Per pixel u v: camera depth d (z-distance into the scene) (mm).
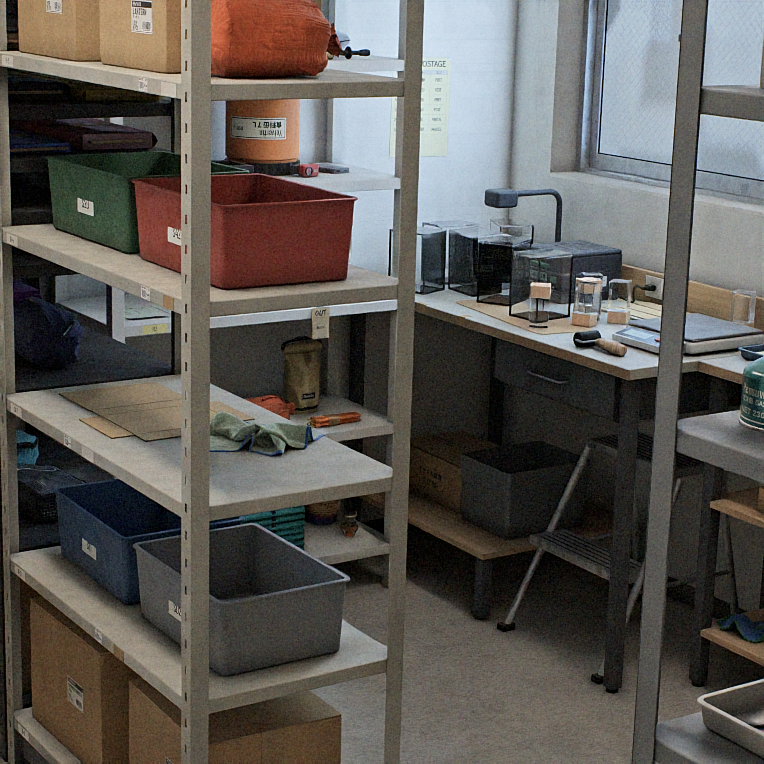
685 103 1884
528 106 5365
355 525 5055
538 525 4935
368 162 5181
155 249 3211
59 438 3442
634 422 4205
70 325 3887
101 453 3283
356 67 4610
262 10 2920
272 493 3069
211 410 3602
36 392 3719
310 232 3055
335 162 5063
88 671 3550
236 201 3370
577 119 5325
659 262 4938
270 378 5156
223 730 3254
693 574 4959
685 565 4984
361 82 2972
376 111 5158
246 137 4704
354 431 4862
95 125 3920
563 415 5384
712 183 4876
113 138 3818
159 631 3376
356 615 4840
